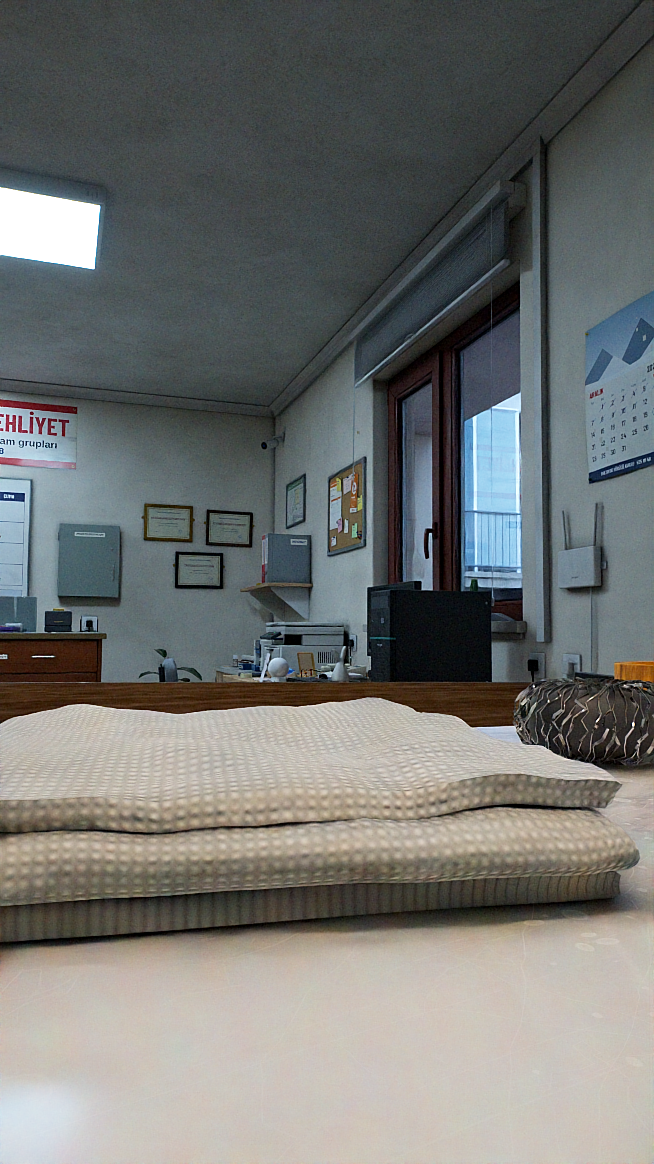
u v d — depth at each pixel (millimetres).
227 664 5847
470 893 160
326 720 258
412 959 137
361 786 159
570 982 128
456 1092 98
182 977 129
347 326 4411
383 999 122
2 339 4687
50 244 3404
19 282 3924
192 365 5106
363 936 147
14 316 4345
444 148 2826
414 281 3495
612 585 2315
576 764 185
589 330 2447
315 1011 118
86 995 123
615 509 2312
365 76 2469
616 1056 106
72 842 142
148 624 5680
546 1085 99
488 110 2625
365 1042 109
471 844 152
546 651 2618
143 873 143
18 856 140
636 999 123
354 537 4331
